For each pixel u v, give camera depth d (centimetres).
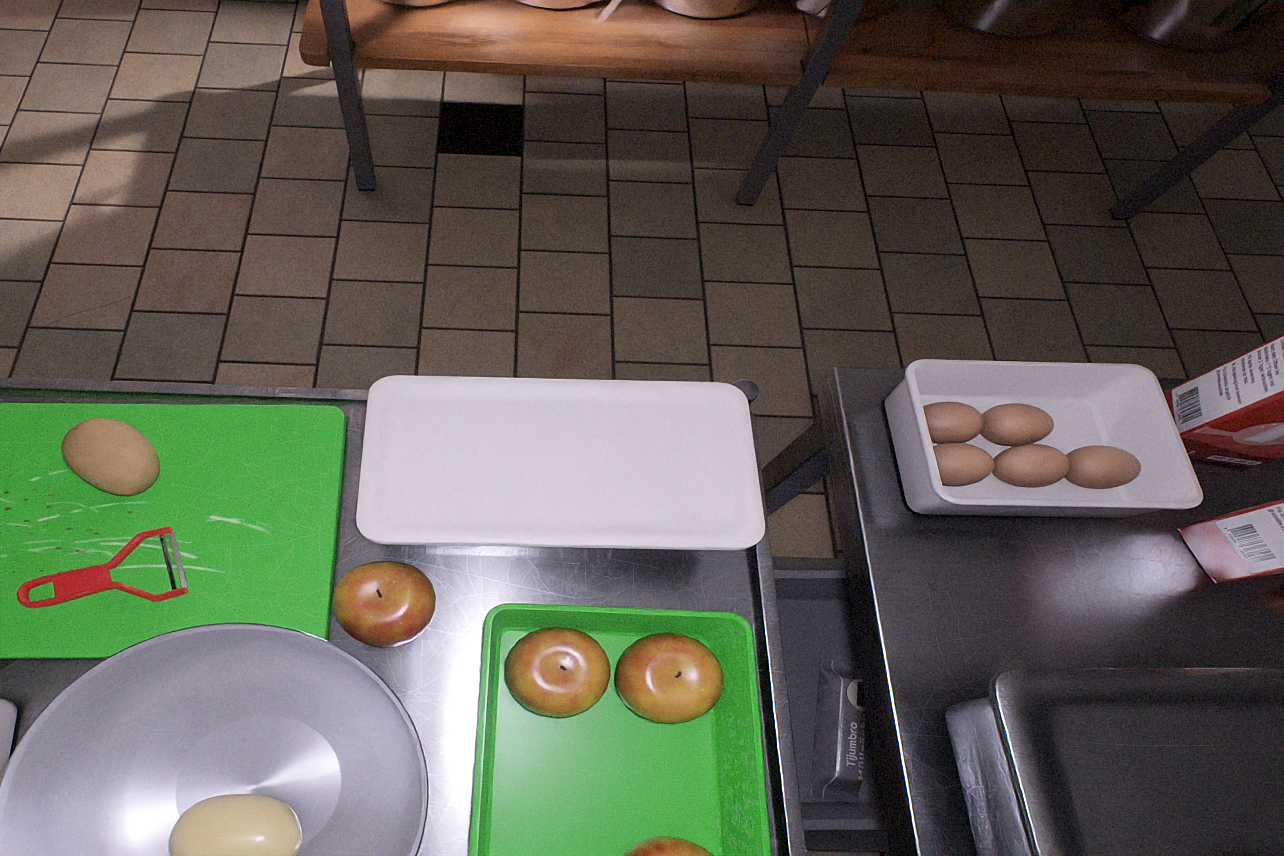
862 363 170.8
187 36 208.6
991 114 204.9
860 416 68.0
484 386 58.5
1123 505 58.6
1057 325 176.6
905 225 187.9
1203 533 62.0
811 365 170.2
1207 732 48.0
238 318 171.0
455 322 172.2
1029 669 49.0
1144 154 200.3
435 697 57.9
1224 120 162.3
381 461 55.9
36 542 60.7
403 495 55.0
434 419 57.7
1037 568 62.5
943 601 61.1
